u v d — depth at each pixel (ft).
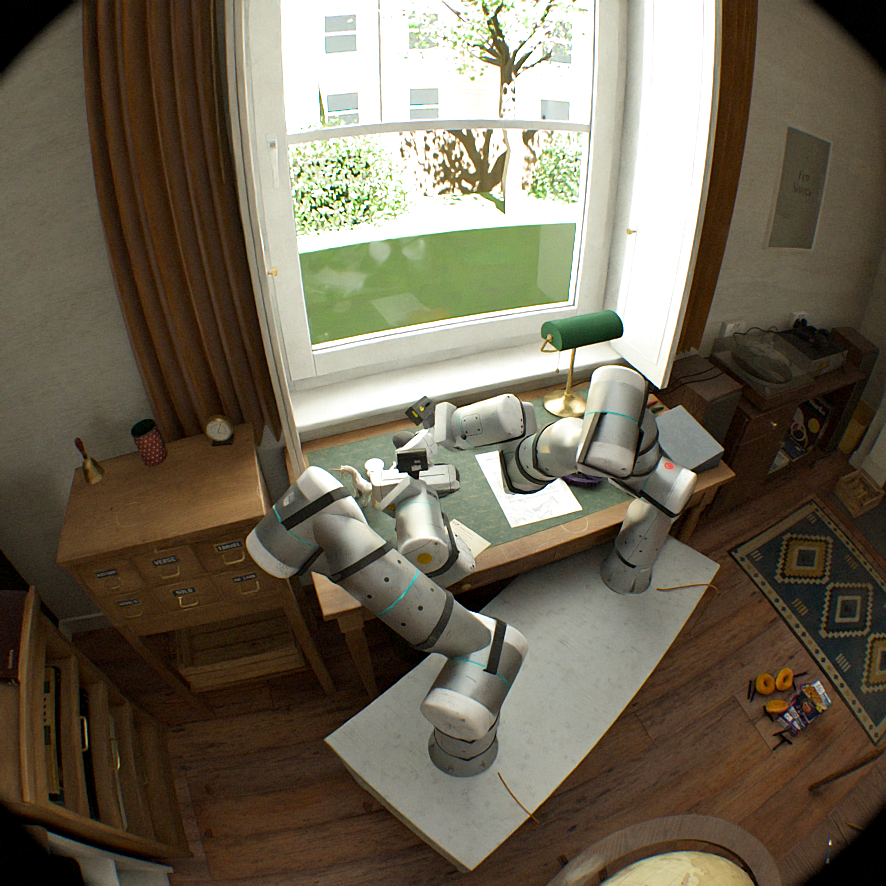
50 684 3.104
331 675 5.772
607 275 6.159
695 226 4.349
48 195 2.885
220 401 4.733
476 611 6.529
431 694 2.512
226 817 4.162
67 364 3.840
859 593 6.097
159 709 5.129
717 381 5.856
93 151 2.559
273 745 4.977
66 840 2.148
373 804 4.497
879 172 5.936
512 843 4.117
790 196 5.583
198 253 3.722
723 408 5.761
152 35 2.181
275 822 4.209
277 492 5.716
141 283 3.435
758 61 4.103
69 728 2.967
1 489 4.167
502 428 3.683
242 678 4.859
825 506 7.661
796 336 6.921
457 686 2.480
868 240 6.950
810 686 4.470
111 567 3.266
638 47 4.073
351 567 2.518
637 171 4.833
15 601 2.835
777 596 6.323
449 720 2.412
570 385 5.636
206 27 2.368
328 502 2.547
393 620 2.581
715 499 6.864
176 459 3.886
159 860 3.513
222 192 3.253
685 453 4.990
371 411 5.392
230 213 3.459
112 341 3.932
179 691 4.572
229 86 2.416
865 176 5.883
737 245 5.878
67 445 4.294
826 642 5.562
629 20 3.961
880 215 6.658
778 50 4.021
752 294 6.577
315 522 2.571
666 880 1.701
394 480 3.982
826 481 8.158
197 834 3.913
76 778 2.584
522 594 4.508
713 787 4.324
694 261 4.619
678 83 3.734
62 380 3.900
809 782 4.011
